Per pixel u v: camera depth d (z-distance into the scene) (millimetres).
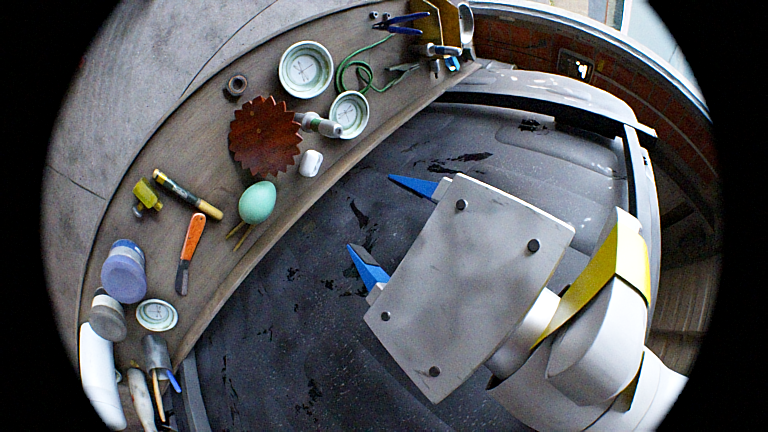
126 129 356
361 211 400
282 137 249
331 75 283
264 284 378
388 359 214
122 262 117
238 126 228
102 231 104
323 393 203
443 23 359
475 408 141
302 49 230
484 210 98
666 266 1038
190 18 315
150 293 201
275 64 226
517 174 301
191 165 209
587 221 197
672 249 896
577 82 407
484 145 381
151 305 199
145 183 148
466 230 102
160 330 211
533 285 72
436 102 603
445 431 133
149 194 156
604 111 224
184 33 346
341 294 299
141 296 149
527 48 1412
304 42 217
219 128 219
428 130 499
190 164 207
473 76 674
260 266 420
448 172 372
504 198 92
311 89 284
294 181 370
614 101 286
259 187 286
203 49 473
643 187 125
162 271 217
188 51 422
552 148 297
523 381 53
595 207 199
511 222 87
